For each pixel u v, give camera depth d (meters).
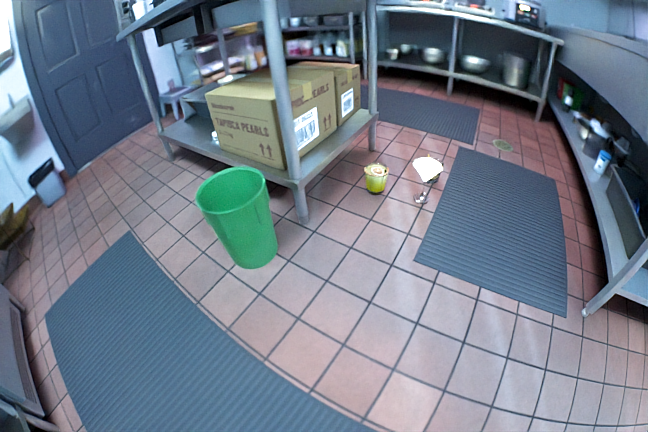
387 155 1.352
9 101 0.789
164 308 0.752
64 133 1.438
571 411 0.322
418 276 0.806
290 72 0.997
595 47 0.652
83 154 1.670
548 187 1.053
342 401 0.535
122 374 0.544
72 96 1.394
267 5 0.509
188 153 1.578
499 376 0.504
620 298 0.514
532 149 1.342
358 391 0.553
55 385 0.420
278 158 0.896
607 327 0.465
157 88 2.113
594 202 0.697
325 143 1.051
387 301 0.751
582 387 0.361
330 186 1.191
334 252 0.912
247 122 0.872
